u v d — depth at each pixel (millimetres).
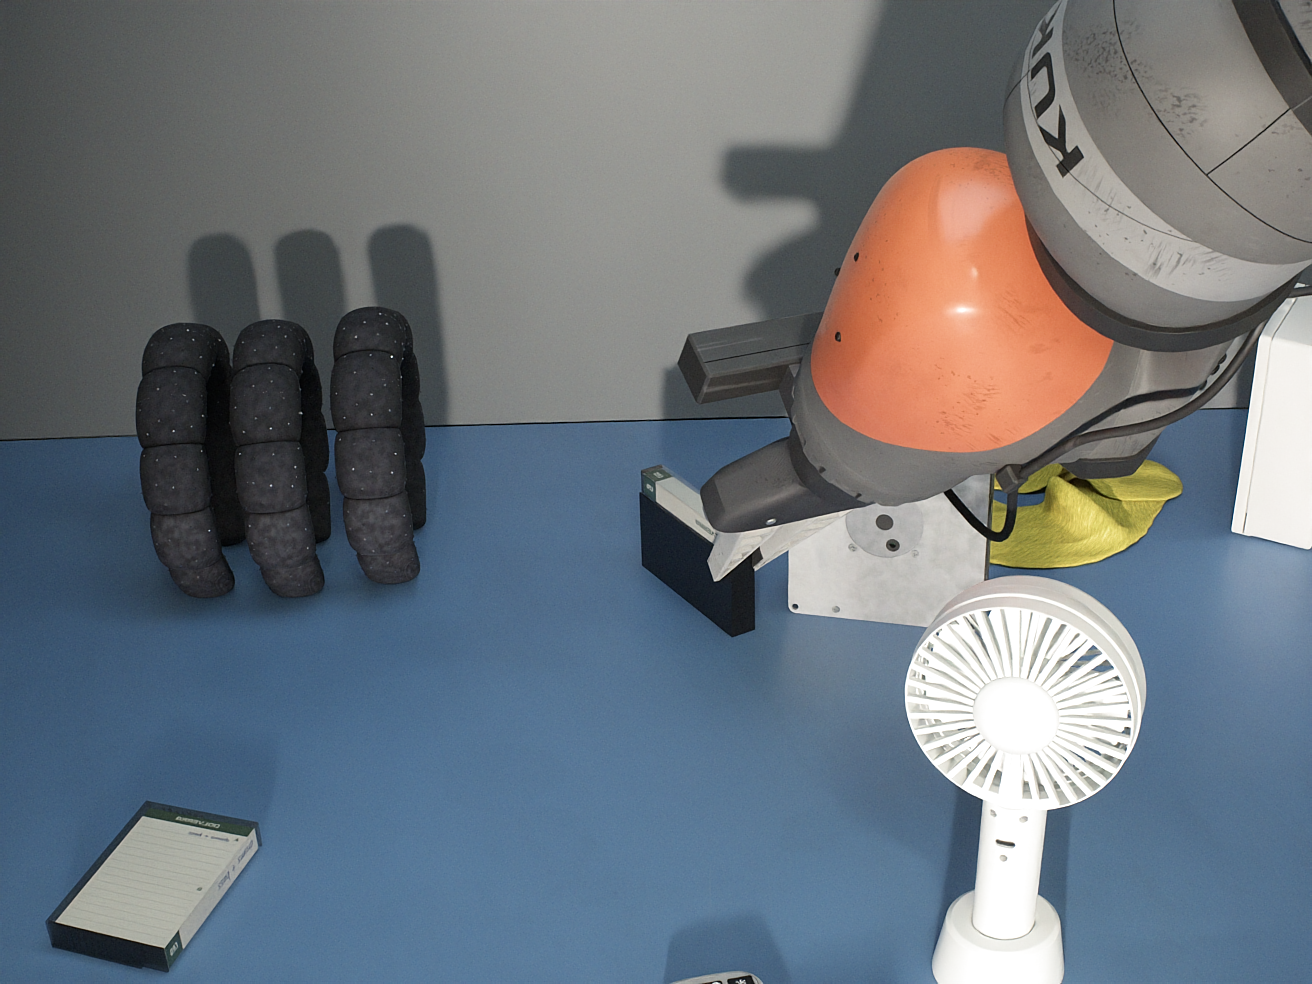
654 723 1060
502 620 1169
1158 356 797
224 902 925
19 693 1107
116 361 1413
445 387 1418
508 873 942
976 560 1112
